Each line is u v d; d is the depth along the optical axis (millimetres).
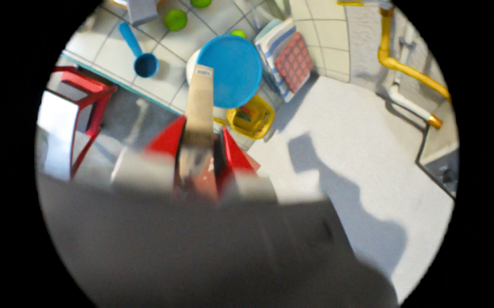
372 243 222
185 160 94
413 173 193
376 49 177
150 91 230
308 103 469
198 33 212
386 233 206
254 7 223
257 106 457
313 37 297
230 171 61
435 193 124
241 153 71
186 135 77
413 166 196
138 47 139
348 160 338
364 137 319
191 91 94
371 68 245
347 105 372
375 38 152
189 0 135
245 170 62
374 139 296
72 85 242
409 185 196
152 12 97
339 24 191
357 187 302
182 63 238
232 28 243
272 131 535
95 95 296
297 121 479
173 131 56
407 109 223
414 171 192
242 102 271
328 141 392
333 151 374
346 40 224
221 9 194
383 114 284
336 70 366
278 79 351
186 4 148
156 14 104
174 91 268
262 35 275
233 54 194
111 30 93
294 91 398
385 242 198
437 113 104
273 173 482
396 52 132
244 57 209
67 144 189
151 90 230
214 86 214
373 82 282
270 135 535
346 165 339
